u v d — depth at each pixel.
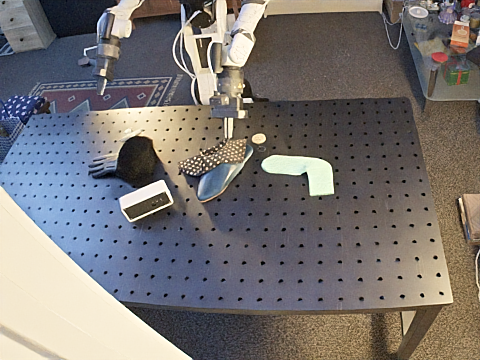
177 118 1.417
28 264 0.251
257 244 1.042
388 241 1.032
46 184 1.208
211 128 1.371
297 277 0.970
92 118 1.445
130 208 1.069
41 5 3.123
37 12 3.139
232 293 0.942
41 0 3.085
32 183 1.212
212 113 1.202
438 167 2.104
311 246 1.033
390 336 1.484
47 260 0.275
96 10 3.210
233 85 1.184
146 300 0.924
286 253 1.020
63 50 3.254
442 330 1.483
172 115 1.431
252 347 1.472
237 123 1.383
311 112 1.406
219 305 0.918
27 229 0.261
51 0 3.096
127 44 3.206
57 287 0.283
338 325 1.531
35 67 3.092
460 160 2.130
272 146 1.298
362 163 1.230
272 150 1.285
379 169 1.210
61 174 1.239
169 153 1.293
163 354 0.470
